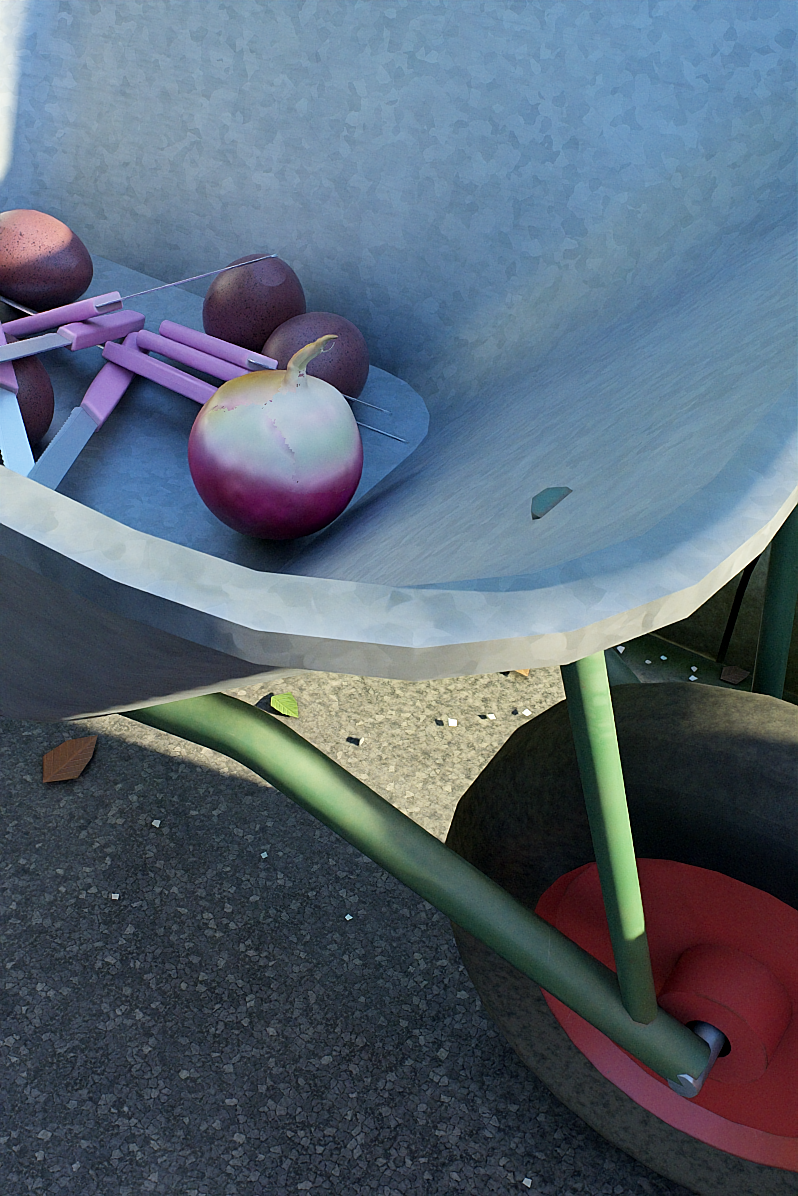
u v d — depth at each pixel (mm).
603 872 577
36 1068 830
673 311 643
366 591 314
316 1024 864
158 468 767
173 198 898
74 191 931
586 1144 818
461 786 1014
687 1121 763
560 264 786
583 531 387
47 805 976
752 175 713
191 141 883
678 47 735
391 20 805
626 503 388
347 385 780
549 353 761
